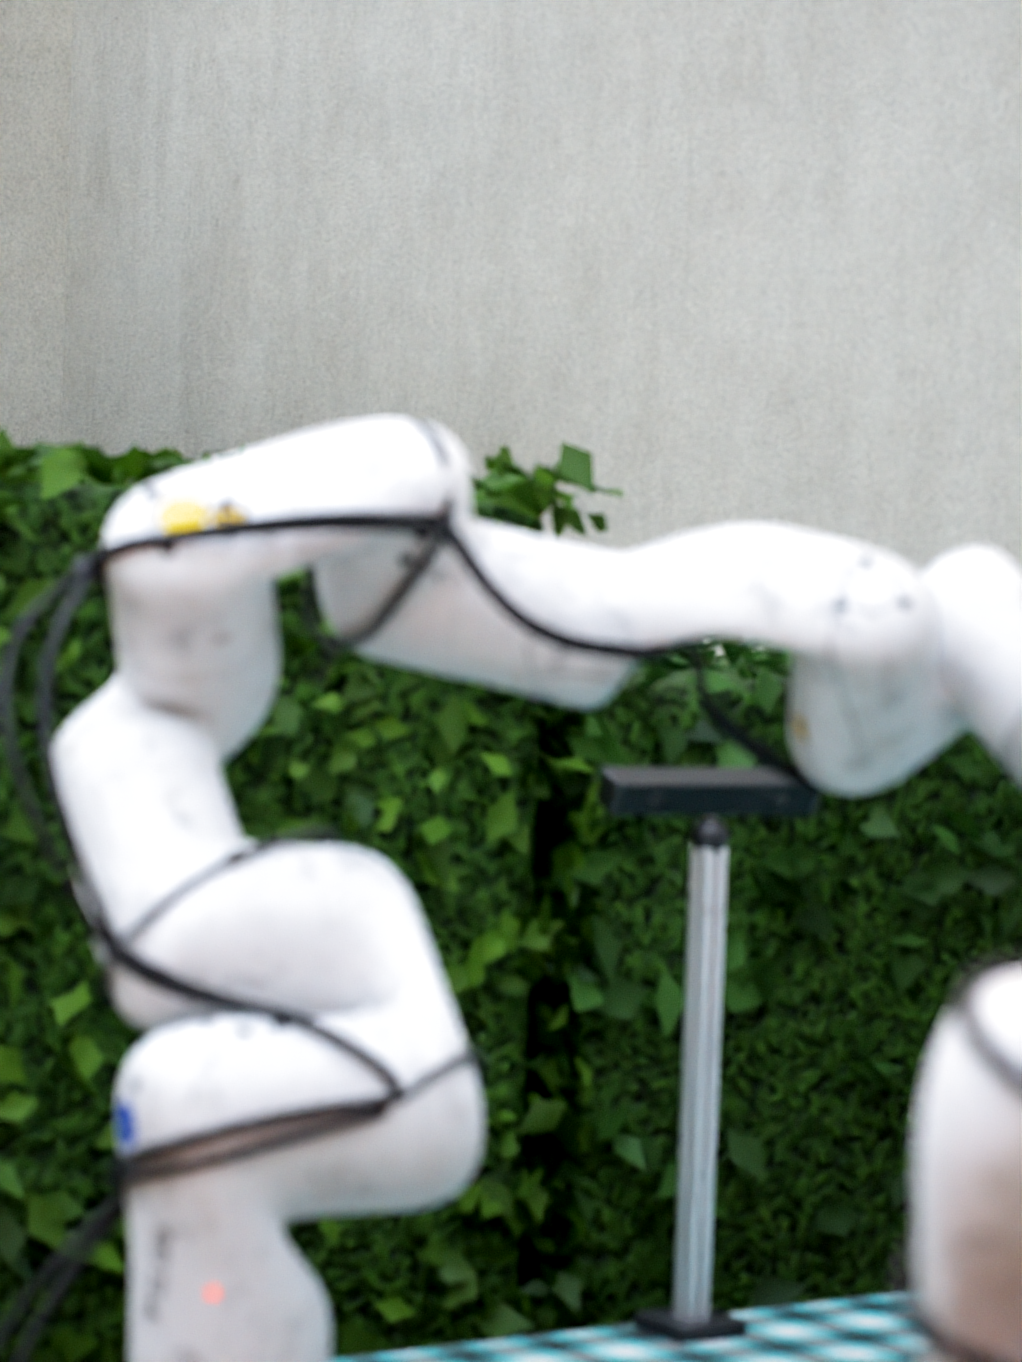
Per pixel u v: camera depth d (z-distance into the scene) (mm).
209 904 1639
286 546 1717
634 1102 2946
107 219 5336
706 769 2454
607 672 1763
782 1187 3041
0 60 5379
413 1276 2830
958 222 3633
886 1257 3112
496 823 2830
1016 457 3553
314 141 4791
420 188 4552
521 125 4347
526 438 4332
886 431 3731
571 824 2941
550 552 1789
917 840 3105
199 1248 1562
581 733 2902
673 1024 2942
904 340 3707
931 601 1716
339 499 1730
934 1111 1015
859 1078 3083
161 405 5177
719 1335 2448
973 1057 1010
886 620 1699
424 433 1765
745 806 2454
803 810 2476
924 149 3681
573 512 2871
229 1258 1561
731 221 3971
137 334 5246
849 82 3790
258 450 1759
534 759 2874
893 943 3093
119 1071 2668
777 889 3013
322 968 1659
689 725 2955
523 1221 2885
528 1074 2936
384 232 4629
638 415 4126
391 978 1657
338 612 1804
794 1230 3051
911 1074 3117
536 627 1728
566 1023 2888
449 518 1743
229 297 4998
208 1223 1558
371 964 1662
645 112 4118
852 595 1706
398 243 4598
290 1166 1571
